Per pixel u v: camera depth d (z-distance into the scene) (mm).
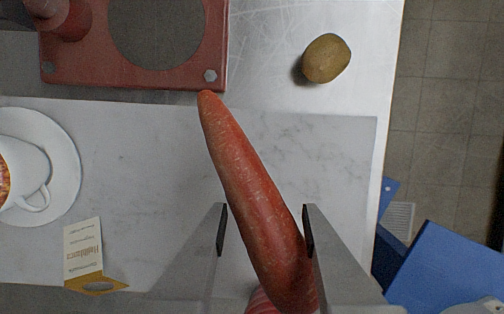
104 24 284
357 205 319
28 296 354
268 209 150
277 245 145
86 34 285
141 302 104
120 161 321
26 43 307
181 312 101
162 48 284
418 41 1132
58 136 304
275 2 293
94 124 315
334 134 308
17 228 337
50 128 303
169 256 336
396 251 645
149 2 278
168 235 332
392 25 292
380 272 665
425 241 436
